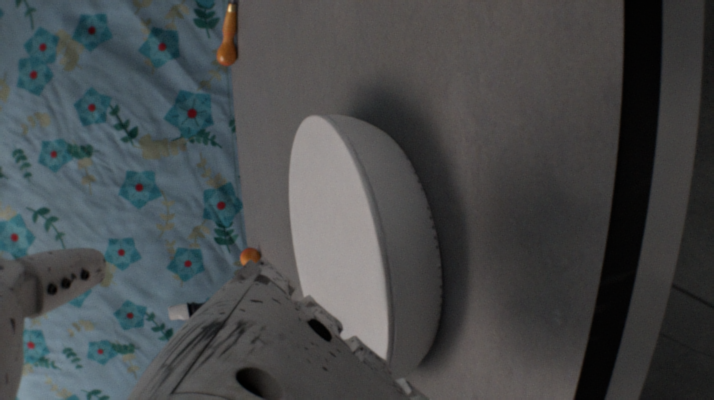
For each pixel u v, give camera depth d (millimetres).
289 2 383
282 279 136
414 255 195
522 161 152
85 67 665
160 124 740
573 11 119
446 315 214
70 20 634
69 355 773
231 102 776
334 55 301
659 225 149
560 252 141
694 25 132
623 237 126
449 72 184
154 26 692
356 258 214
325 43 313
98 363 800
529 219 153
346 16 272
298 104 397
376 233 189
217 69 752
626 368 168
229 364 54
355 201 205
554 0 125
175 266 814
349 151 205
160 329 833
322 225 257
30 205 683
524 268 158
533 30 136
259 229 693
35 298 89
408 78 215
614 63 110
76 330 768
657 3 108
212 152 787
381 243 189
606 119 116
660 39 112
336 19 288
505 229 166
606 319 134
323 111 337
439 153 200
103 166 720
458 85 179
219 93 764
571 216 134
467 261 192
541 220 147
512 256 164
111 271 770
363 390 75
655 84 115
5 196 661
